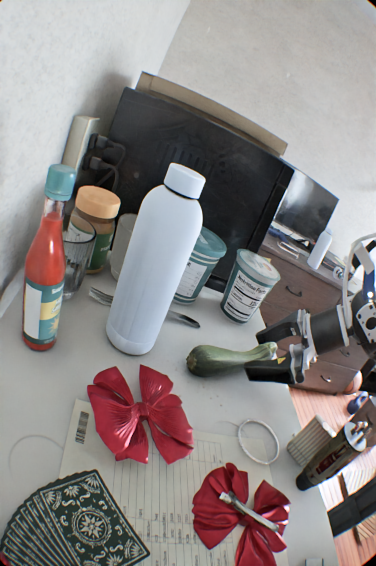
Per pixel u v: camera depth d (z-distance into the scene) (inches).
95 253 16.76
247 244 24.12
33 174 13.26
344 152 59.63
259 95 53.85
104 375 10.57
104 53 15.56
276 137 21.97
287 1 41.18
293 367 12.63
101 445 9.17
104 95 21.01
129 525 6.79
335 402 75.45
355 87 50.89
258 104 54.88
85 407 10.20
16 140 9.73
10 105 7.91
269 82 52.26
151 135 19.33
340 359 67.44
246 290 18.83
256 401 14.66
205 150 20.05
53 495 6.52
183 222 10.71
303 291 56.15
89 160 18.41
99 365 12.36
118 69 21.25
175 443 10.14
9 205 11.48
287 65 49.95
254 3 42.30
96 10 10.31
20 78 7.61
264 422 13.54
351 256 12.16
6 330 11.06
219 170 20.81
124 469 8.77
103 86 19.44
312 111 55.12
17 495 6.00
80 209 15.50
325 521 8.93
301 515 9.13
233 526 7.78
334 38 44.87
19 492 6.13
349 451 8.51
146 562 6.01
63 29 8.53
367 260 11.66
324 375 69.83
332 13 41.11
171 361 14.66
